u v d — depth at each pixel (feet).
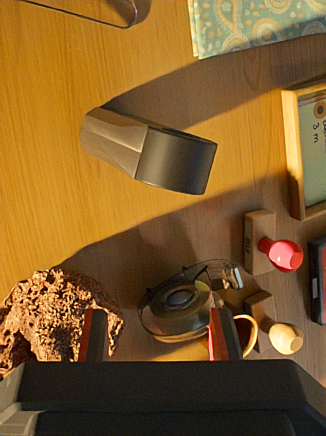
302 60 2.165
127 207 2.001
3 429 0.702
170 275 2.142
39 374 0.737
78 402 0.696
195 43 1.954
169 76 1.949
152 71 1.918
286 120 2.178
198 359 2.295
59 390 0.713
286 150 2.227
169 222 2.086
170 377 0.736
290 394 0.709
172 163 1.515
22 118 1.772
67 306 1.788
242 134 2.129
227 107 2.074
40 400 0.697
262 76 2.106
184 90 1.986
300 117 2.191
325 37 2.186
